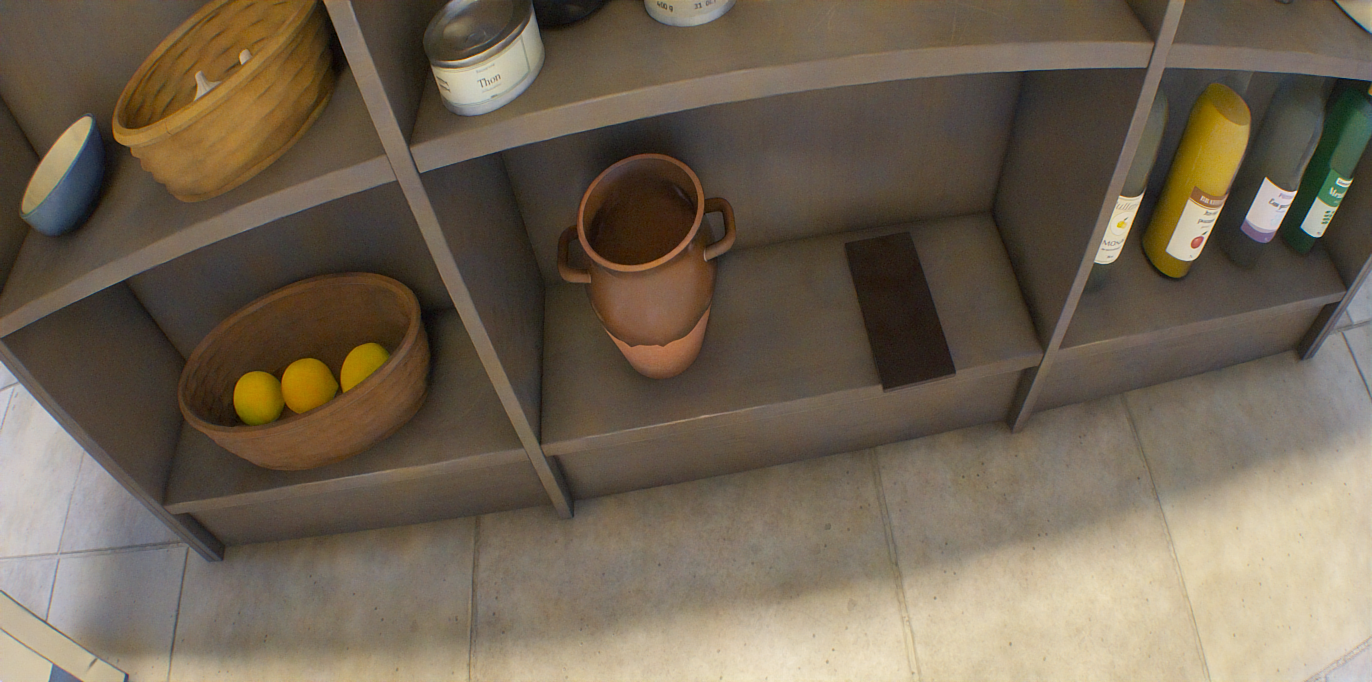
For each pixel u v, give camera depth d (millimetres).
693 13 474
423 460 747
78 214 473
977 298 778
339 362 817
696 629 787
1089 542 779
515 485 834
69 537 914
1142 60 457
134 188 503
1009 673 721
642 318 653
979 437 863
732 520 846
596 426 747
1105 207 572
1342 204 715
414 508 849
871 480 852
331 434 708
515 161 706
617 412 753
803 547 821
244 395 741
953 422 855
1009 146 757
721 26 476
